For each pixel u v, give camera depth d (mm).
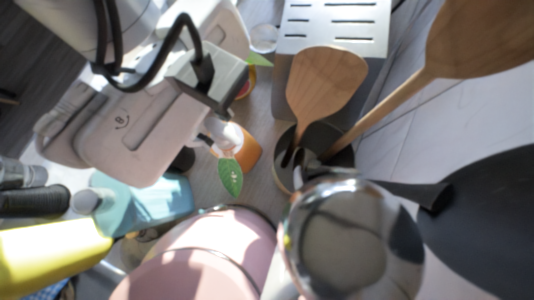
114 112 143
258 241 223
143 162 174
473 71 108
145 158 174
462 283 110
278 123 407
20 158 399
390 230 67
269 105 414
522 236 72
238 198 379
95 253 264
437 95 217
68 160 141
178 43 169
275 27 414
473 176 99
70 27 111
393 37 442
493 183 91
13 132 1369
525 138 113
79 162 147
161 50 92
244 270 169
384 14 203
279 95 306
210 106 132
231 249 195
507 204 83
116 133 148
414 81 131
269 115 410
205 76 117
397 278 64
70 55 1479
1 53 1489
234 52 216
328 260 66
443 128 181
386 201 72
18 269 183
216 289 157
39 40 1507
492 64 100
